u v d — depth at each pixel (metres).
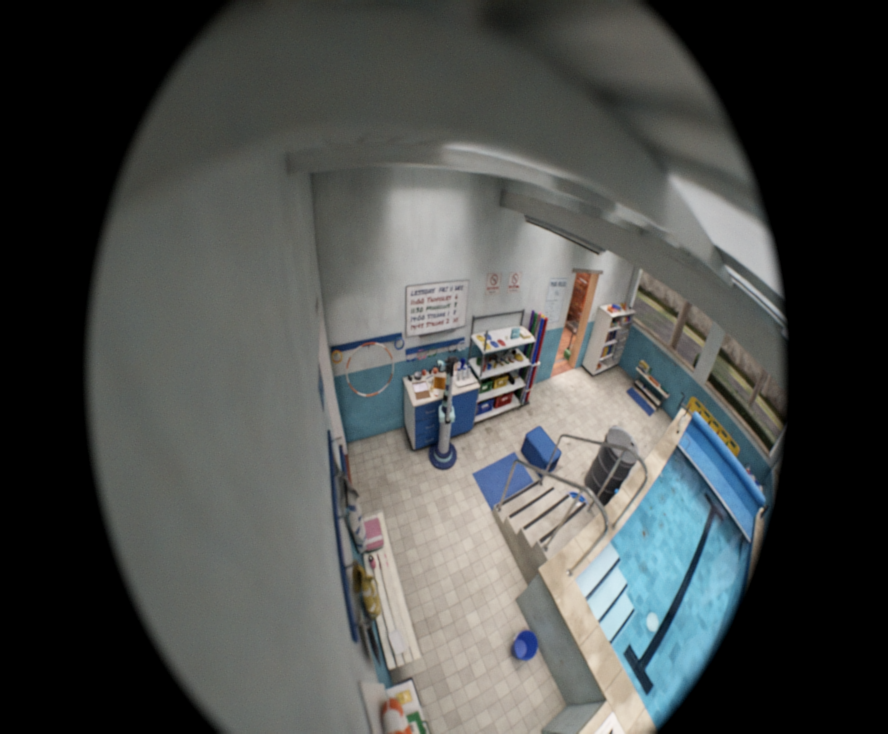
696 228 0.482
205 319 0.316
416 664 1.925
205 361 0.310
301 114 0.131
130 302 0.131
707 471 2.559
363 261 2.840
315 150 1.040
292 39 0.099
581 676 1.352
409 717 1.082
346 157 1.127
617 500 2.396
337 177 2.282
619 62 0.113
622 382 5.656
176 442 0.206
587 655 1.327
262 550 0.396
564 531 2.367
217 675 0.137
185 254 0.247
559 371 5.812
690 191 0.309
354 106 0.145
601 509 1.542
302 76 0.117
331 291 2.833
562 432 4.388
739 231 0.268
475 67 0.157
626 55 0.099
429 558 2.803
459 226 3.117
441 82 0.157
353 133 0.155
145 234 0.147
